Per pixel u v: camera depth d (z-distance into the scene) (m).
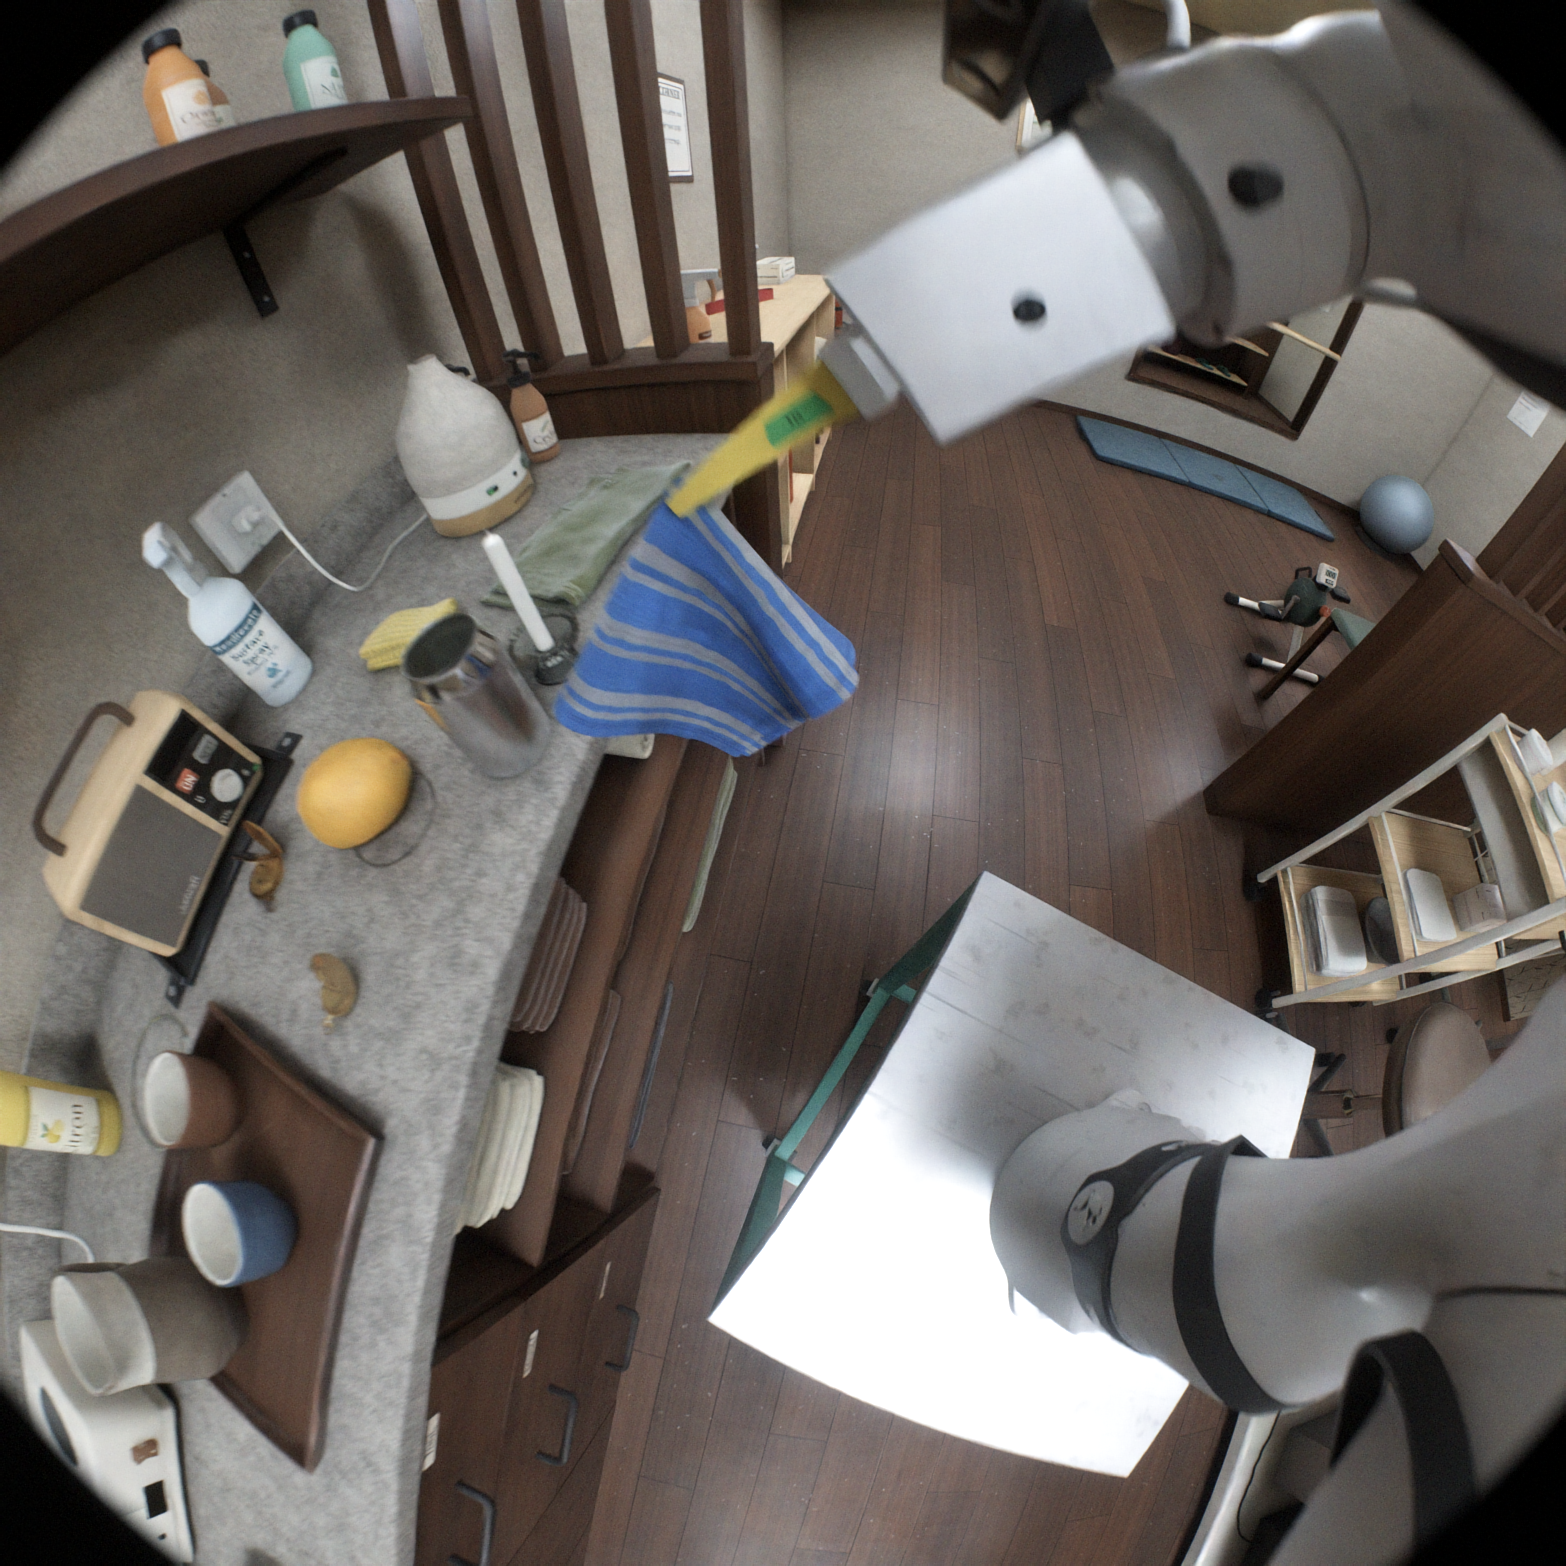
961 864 1.210
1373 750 0.837
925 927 1.138
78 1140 0.138
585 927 0.569
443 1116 0.240
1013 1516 0.406
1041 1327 0.230
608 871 0.603
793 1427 0.588
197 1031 0.227
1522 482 1.040
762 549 0.841
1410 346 1.235
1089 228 0.067
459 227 0.415
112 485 0.207
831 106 1.343
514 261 0.450
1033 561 1.782
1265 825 1.219
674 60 0.630
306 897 0.308
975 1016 0.353
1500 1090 0.056
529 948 0.320
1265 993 0.950
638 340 1.088
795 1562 0.372
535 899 0.323
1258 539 1.990
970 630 1.593
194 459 0.285
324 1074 0.245
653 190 0.379
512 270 0.461
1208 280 0.079
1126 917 1.121
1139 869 1.180
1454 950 0.465
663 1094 0.887
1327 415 1.883
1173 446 2.404
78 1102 0.154
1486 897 0.520
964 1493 0.463
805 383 0.136
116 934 0.202
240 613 0.325
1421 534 1.748
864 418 2.422
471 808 0.345
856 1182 0.298
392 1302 0.174
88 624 0.223
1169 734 1.384
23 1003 0.152
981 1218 0.279
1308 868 0.984
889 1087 0.331
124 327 0.145
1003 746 1.372
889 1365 0.226
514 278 0.472
